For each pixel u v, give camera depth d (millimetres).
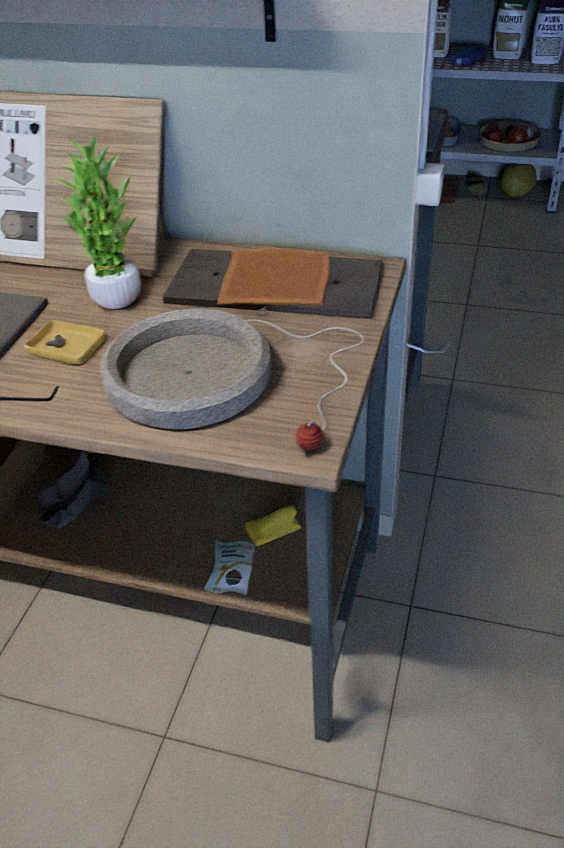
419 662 1851
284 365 1324
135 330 1336
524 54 3360
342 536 1894
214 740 1729
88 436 1210
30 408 1269
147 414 1191
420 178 1475
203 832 1583
